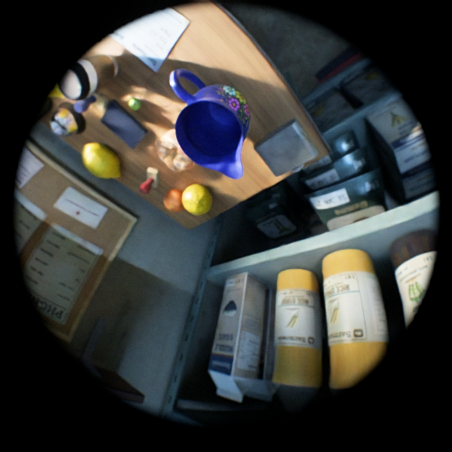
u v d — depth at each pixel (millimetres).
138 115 362
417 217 256
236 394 355
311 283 412
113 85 320
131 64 288
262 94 296
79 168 474
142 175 489
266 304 533
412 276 244
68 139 437
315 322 356
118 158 458
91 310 383
